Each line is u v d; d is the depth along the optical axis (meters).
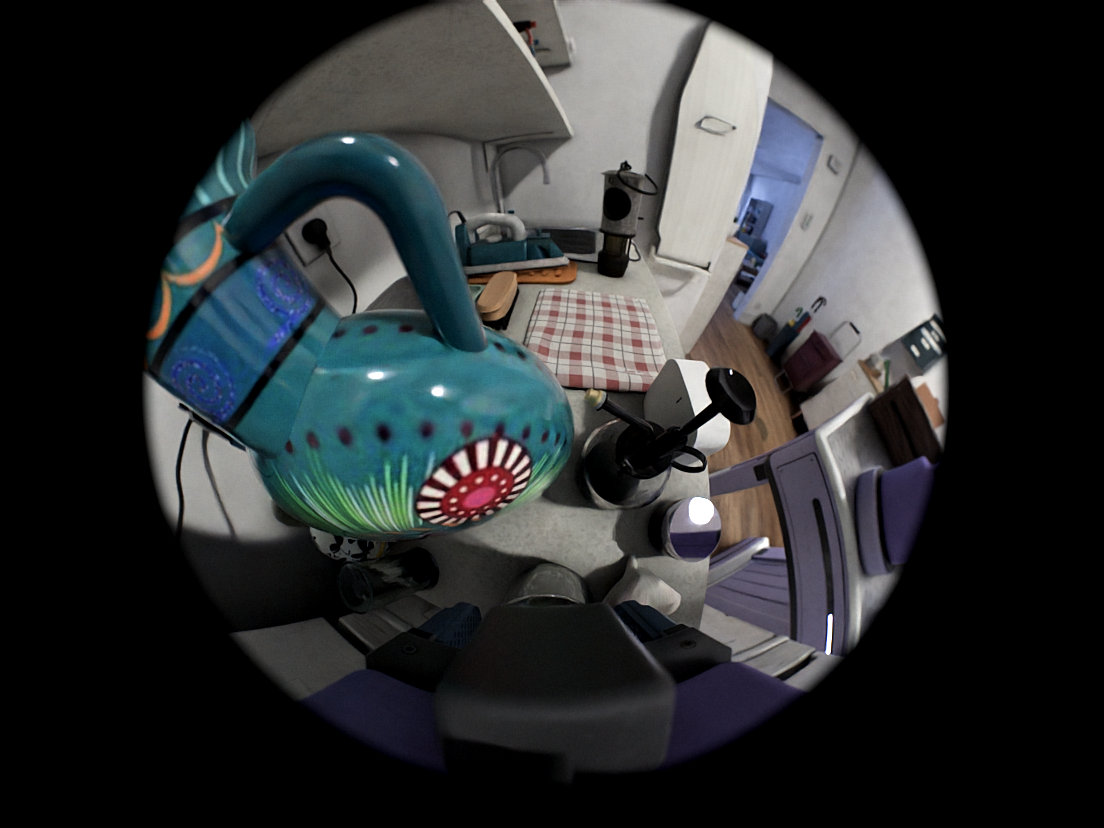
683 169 0.392
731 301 2.060
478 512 0.063
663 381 0.188
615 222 0.324
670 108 0.229
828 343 0.682
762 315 1.486
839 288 0.529
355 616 0.075
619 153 0.448
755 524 0.698
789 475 0.188
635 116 0.301
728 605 0.280
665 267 0.816
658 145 0.374
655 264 0.820
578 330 0.318
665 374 0.184
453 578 0.139
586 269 0.465
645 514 0.171
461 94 0.103
